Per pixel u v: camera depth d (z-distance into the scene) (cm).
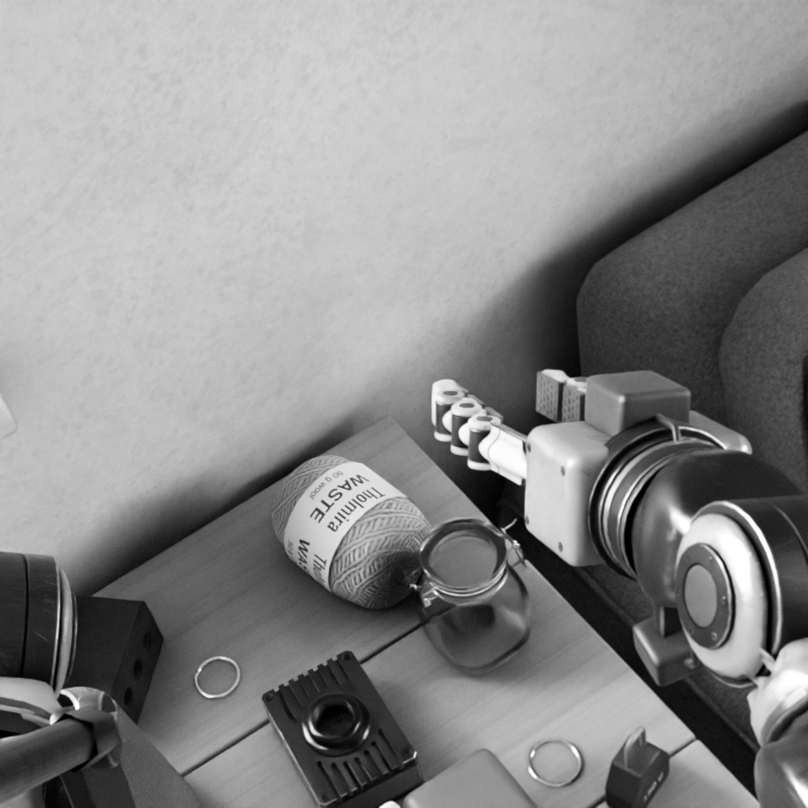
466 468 127.0
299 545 101.1
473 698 96.8
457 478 127.3
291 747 93.5
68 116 86.4
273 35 89.8
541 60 101.6
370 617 102.6
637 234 118.3
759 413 100.3
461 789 85.5
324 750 92.6
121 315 97.8
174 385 104.1
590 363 114.0
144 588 109.0
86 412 101.7
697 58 108.9
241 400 108.4
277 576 106.7
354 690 94.8
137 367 101.4
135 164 90.8
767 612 51.8
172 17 85.6
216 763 98.7
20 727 57.5
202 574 108.5
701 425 65.8
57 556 109.3
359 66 94.4
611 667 95.7
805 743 48.4
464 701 96.9
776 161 110.8
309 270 103.5
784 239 105.9
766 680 52.5
